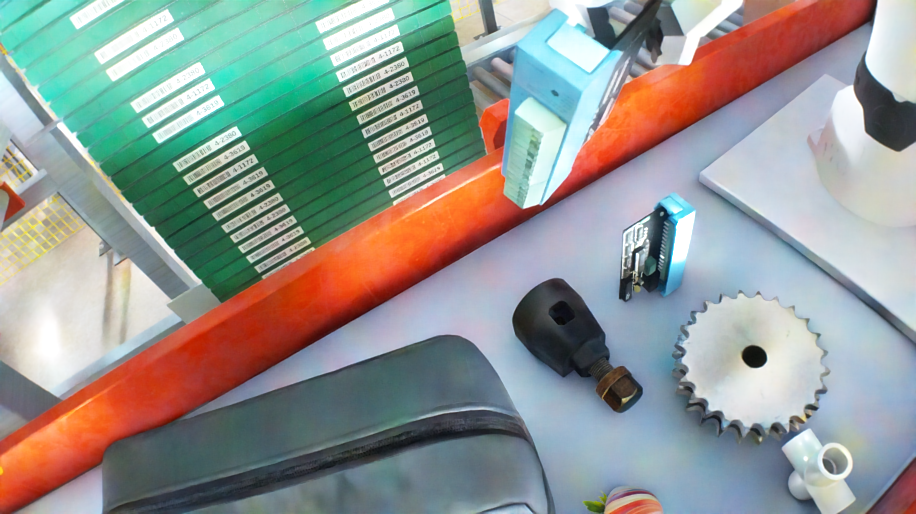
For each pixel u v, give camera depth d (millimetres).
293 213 914
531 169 204
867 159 415
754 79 614
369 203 982
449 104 919
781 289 442
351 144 881
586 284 500
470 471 232
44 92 572
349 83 802
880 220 433
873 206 431
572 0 158
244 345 492
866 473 323
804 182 491
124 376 443
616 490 347
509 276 527
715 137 580
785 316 378
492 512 222
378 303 549
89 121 630
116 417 466
